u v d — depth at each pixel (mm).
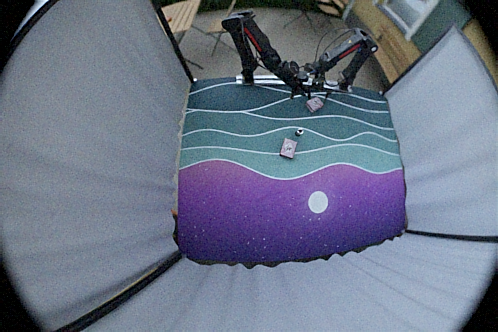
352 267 467
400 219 660
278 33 2089
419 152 581
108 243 274
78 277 143
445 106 345
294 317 278
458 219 262
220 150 761
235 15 456
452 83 253
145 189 500
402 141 733
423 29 649
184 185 728
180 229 684
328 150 755
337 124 785
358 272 417
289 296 382
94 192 258
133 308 224
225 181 730
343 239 659
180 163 751
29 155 79
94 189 262
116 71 299
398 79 634
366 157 744
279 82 818
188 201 712
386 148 754
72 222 180
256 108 806
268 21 2184
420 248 377
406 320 112
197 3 1342
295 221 687
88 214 236
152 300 295
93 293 159
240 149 761
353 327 179
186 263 609
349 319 213
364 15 1645
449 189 348
